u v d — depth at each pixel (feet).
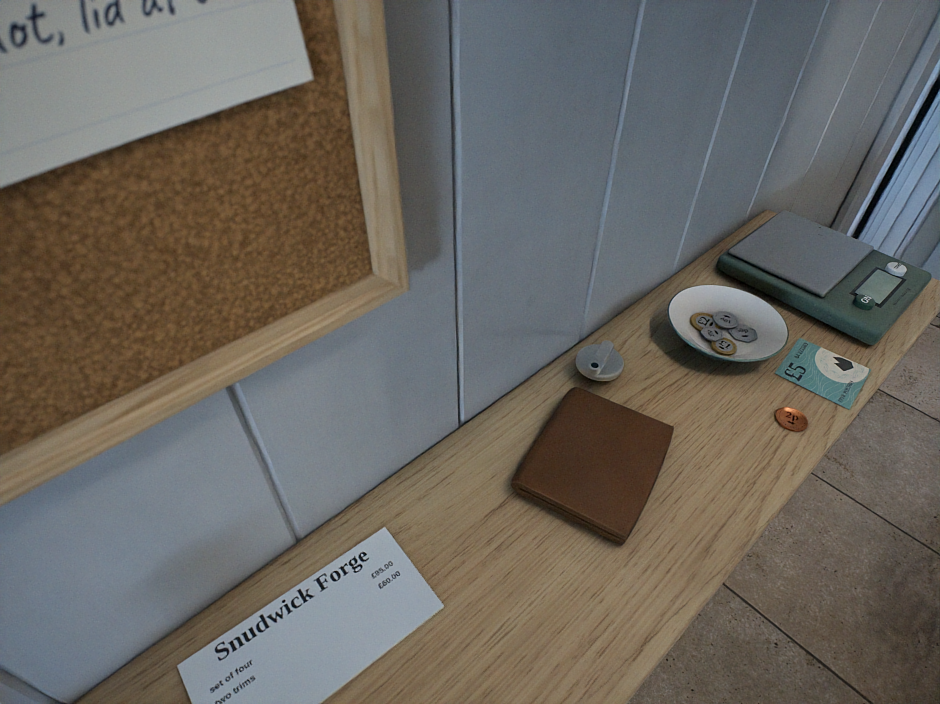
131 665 1.159
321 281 0.947
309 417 1.157
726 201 2.085
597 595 1.265
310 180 0.835
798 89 1.996
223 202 0.763
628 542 1.353
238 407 1.028
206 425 0.988
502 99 1.062
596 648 1.187
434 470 1.492
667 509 1.416
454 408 1.531
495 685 1.137
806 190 2.700
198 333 0.841
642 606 1.248
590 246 1.575
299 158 0.805
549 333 1.679
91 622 1.044
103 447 0.805
